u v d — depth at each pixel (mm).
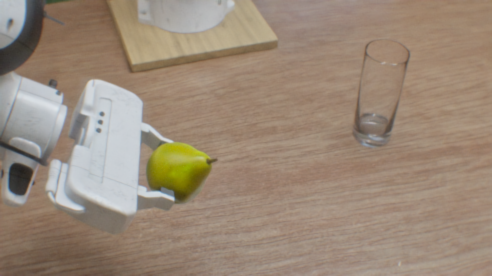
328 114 1088
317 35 1265
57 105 685
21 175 672
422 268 856
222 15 1261
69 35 1248
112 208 657
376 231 903
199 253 869
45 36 1244
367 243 887
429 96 1132
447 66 1201
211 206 931
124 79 1147
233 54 1207
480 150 1031
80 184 656
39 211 916
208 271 847
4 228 890
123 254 864
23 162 671
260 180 972
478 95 1138
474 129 1069
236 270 849
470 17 1335
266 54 1213
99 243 876
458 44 1257
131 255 863
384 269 854
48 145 689
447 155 1020
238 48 1202
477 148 1034
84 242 877
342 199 946
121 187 683
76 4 1334
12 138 665
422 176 985
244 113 1085
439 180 979
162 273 843
